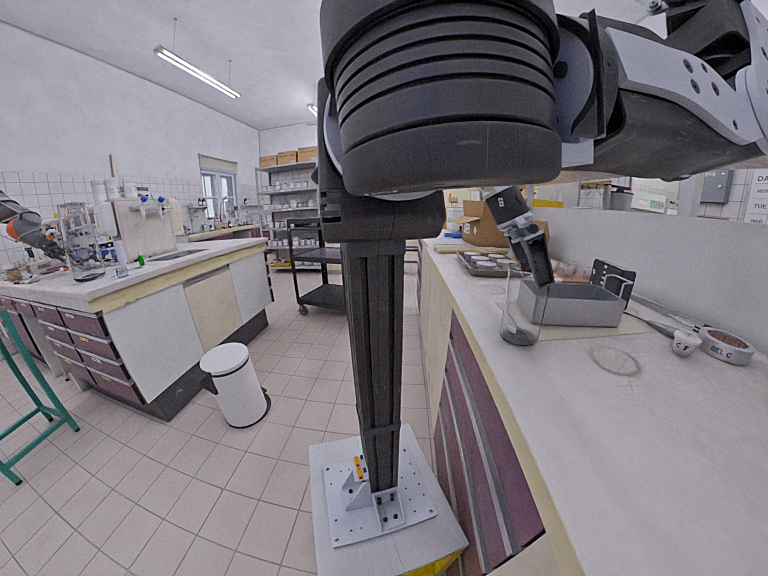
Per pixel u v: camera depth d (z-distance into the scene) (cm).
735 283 25.6
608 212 64.2
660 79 5.1
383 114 6.1
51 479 45.4
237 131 481.8
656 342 29.6
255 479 77.4
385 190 8.4
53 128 129.8
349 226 17.3
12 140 93.7
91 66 146.5
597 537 9.0
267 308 257.1
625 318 39.1
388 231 18.7
